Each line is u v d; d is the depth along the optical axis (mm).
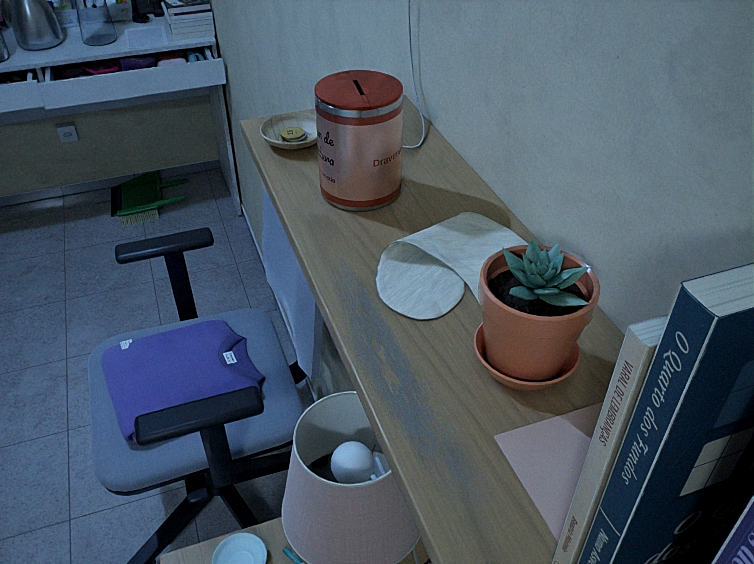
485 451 422
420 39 741
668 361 233
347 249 581
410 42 748
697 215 408
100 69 2378
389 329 506
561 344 425
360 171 596
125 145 3006
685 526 304
